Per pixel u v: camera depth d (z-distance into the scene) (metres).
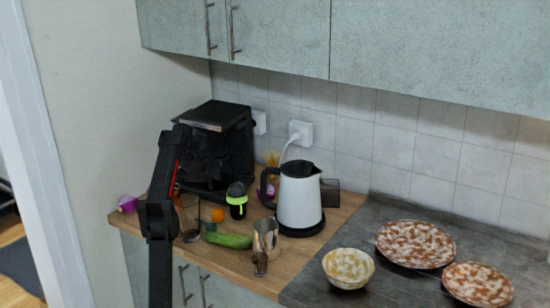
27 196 1.529
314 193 1.586
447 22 1.107
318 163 1.914
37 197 1.517
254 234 1.487
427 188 1.687
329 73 1.338
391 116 1.660
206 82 2.054
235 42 1.473
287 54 1.384
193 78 1.982
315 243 1.586
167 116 1.908
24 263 2.924
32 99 1.418
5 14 1.300
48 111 1.481
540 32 1.011
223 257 1.532
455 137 1.561
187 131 1.447
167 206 1.193
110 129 1.692
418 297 1.358
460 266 1.447
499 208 1.568
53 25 1.432
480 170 1.556
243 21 1.427
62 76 1.494
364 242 1.586
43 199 1.536
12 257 2.979
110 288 1.864
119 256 1.865
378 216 1.718
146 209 1.233
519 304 1.326
